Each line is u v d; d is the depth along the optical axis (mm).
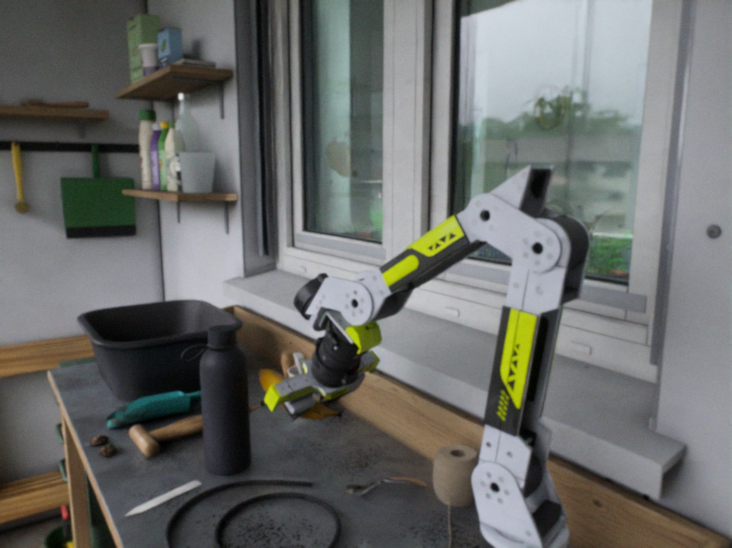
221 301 1821
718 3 567
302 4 1496
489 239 583
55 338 2174
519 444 598
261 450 990
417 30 1084
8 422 2128
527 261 560
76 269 2180
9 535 2158
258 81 1579
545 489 650
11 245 2052
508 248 571
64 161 2106
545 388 632
